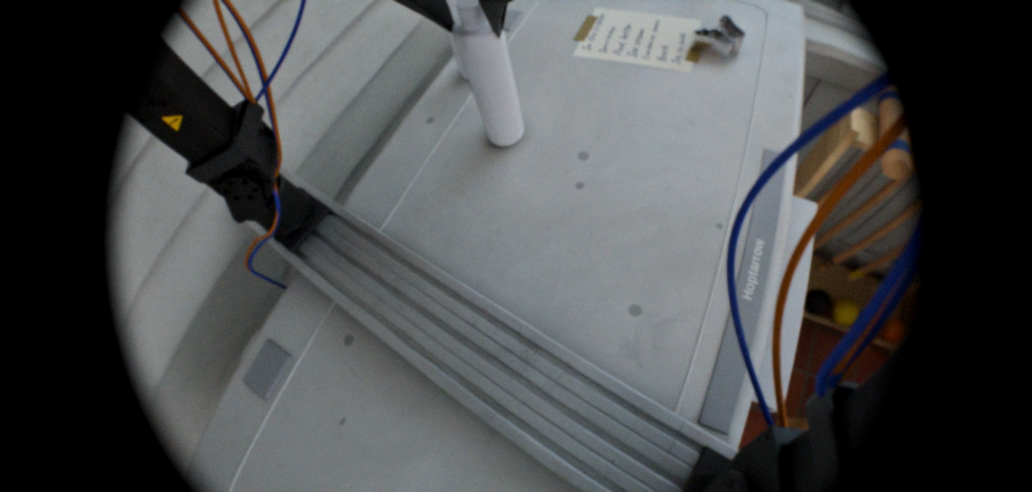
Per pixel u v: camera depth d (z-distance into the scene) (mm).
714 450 253
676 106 446
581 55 516
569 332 347
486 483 300
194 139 268
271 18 441
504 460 307
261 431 351
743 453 171
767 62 456
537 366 309
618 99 467
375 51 619
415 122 512
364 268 388
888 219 858
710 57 475
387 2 606
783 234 353
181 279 441
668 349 324
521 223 409
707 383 306
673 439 267
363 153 678
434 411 335
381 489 310
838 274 1046
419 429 330
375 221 446
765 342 316
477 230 415
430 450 320
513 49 548
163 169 382
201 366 500
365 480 316
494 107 399
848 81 625
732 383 300
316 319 399
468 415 329
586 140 445
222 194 312
